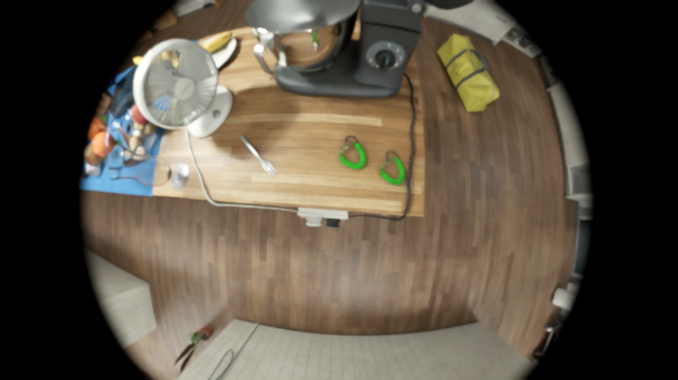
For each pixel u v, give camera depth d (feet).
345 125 1.321
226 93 1.256
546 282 4.219
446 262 4.268
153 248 4.256
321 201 1.301
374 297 4.238
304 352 3.387
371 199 1.302
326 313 4.221
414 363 2.992
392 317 4.216
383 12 0.635
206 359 2.443
